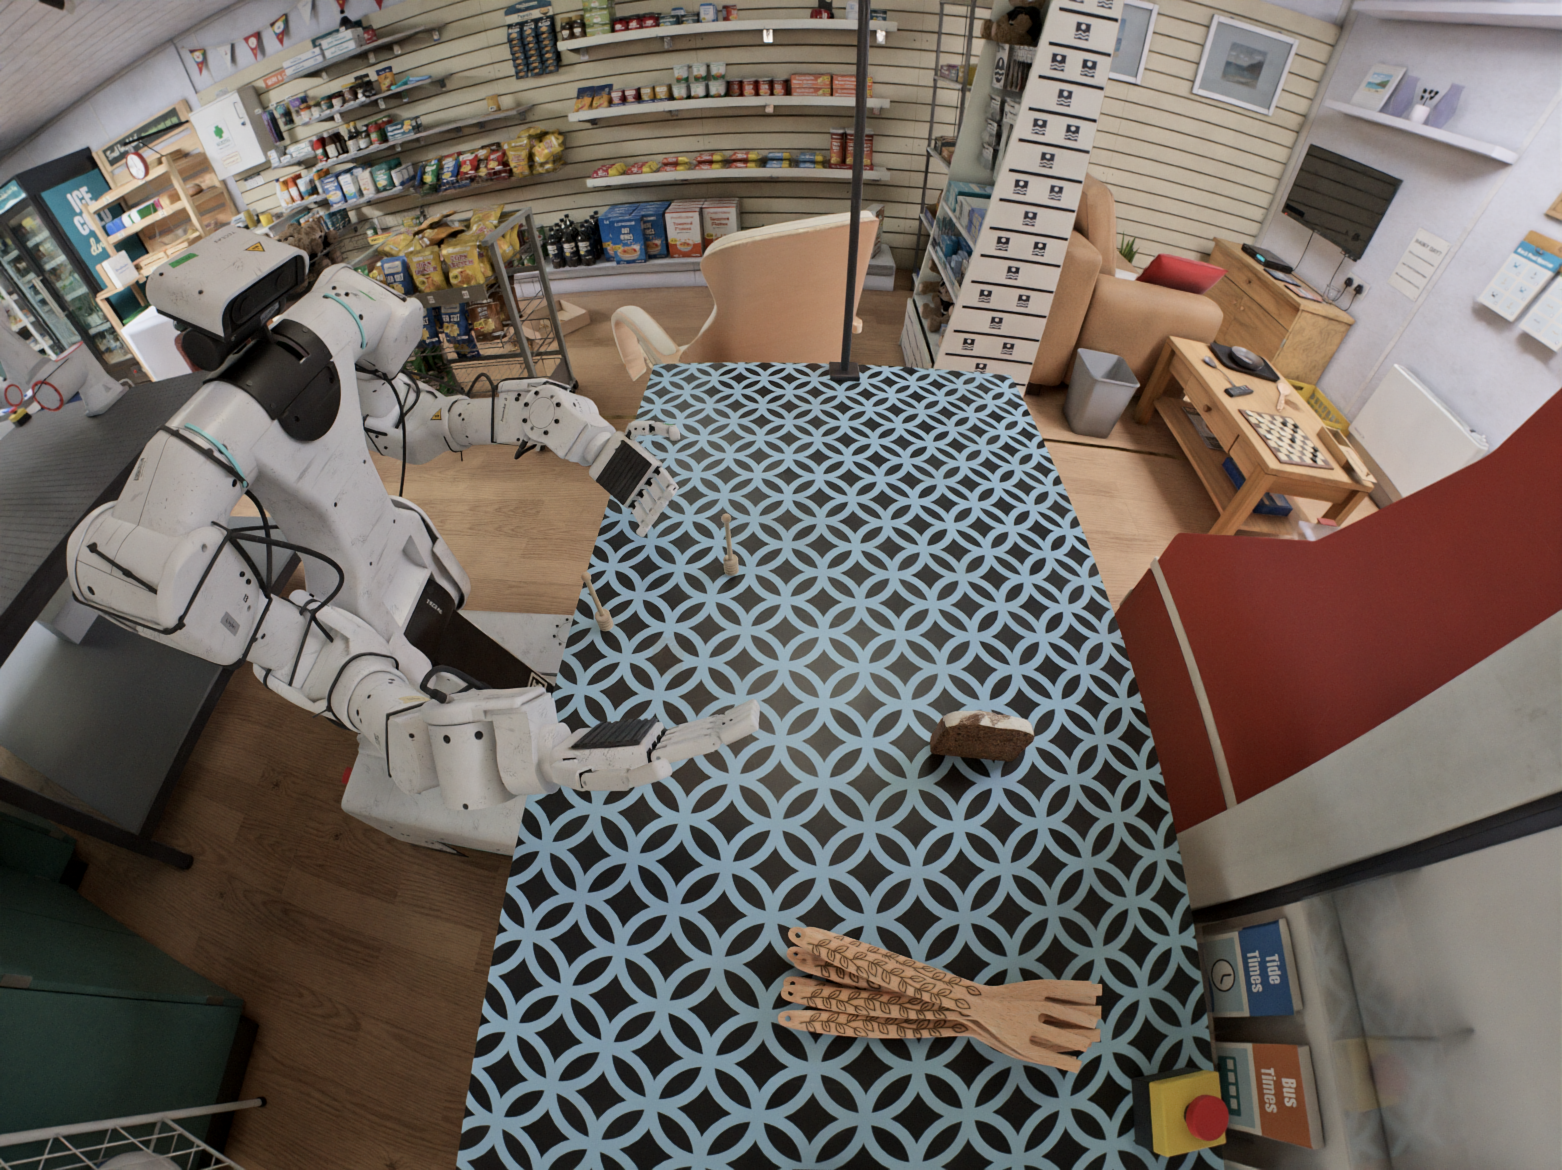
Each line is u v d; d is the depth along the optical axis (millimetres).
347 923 1124
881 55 2218
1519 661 206
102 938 806
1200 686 659
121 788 1090
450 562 837
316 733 1462
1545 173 824
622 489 774
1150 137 2204
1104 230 1768
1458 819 234
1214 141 2102
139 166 2131
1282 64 1644
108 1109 531
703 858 560
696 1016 460
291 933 1094
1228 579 615
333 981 1029
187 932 1058
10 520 940
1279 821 429
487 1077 418
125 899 1090
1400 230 1452
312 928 1108
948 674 676
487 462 2190
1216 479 1717
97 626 1481
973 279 1684
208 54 2076
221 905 1119
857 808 584
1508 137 903
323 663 588
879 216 2784
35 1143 402
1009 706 642
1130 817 538
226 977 999
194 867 1178
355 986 1027
